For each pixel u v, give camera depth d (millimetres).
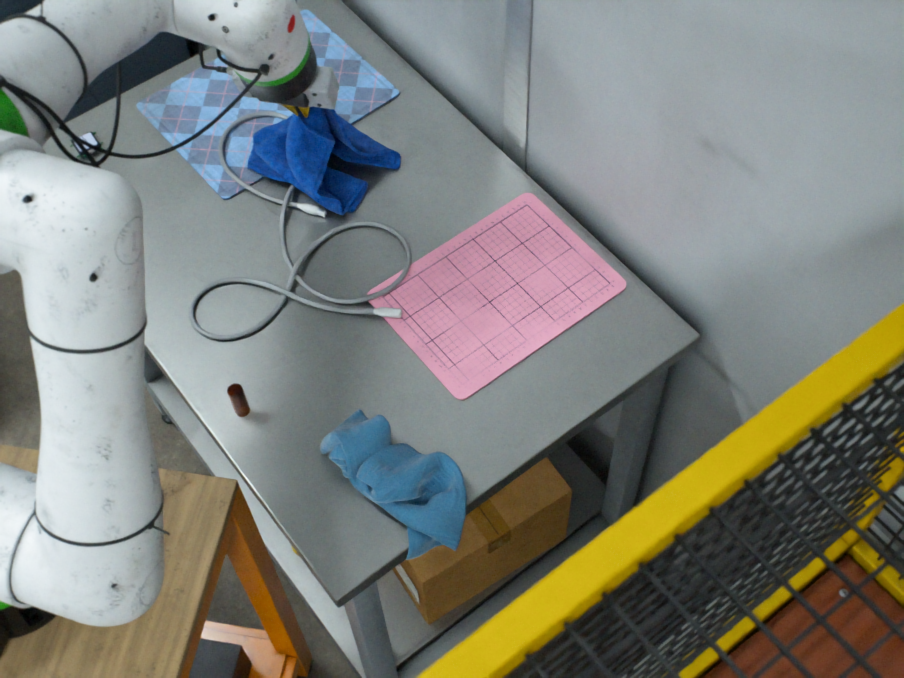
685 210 1431
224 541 1462
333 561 1372
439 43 1737
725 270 1432
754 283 1395
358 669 1927
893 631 673
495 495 1871
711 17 1193
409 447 1445
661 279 1575
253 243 1634
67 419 1052
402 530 1390
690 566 872
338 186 1674
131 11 1229
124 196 959
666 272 1553
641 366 1504
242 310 1572
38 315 992
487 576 1951
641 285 1574
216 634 1999
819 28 1078
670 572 838
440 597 1894
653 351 1516
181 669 1356
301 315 1564
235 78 1468
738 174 1302
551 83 1530
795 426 731
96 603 1164
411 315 1555
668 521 699
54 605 1179
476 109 1755
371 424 1412
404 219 1649
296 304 1574
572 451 2133
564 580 680
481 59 1655
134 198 971
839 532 707
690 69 1269
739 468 716
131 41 1242
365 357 1525
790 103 1166
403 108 1766
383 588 2001
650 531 695
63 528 1113
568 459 2124
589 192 1607
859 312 1260
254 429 1471
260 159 1699
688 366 1648
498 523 1844
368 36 1853
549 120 1588
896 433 1065
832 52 1081
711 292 1487
